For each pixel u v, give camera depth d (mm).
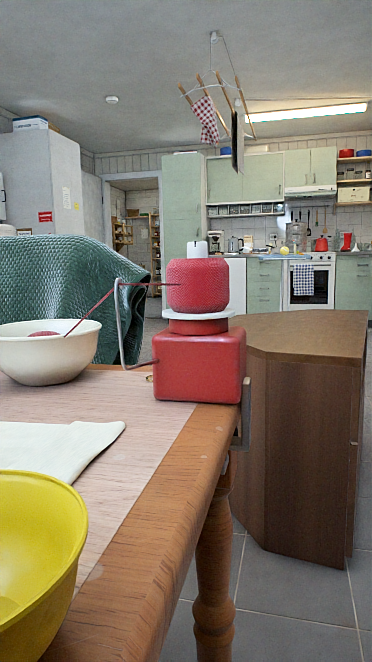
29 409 487
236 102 4065
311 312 1966
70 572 167
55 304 945
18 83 3584
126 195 9530
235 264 5262
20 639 144
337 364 1120
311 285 5023
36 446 385
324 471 1179
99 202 6046
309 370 1153
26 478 229
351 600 1097
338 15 2665
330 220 5482
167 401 504
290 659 940
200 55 3167
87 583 224
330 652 954
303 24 2764
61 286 944
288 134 5323
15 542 226
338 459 1158
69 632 194
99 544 254
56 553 212
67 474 321
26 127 4050
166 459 360
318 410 1160
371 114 4609
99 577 228
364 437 2072
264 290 5266
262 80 3650
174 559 244
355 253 4912
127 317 992
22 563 219
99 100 4026
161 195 5954
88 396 529
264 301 5287
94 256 954
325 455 1171
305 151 5117
